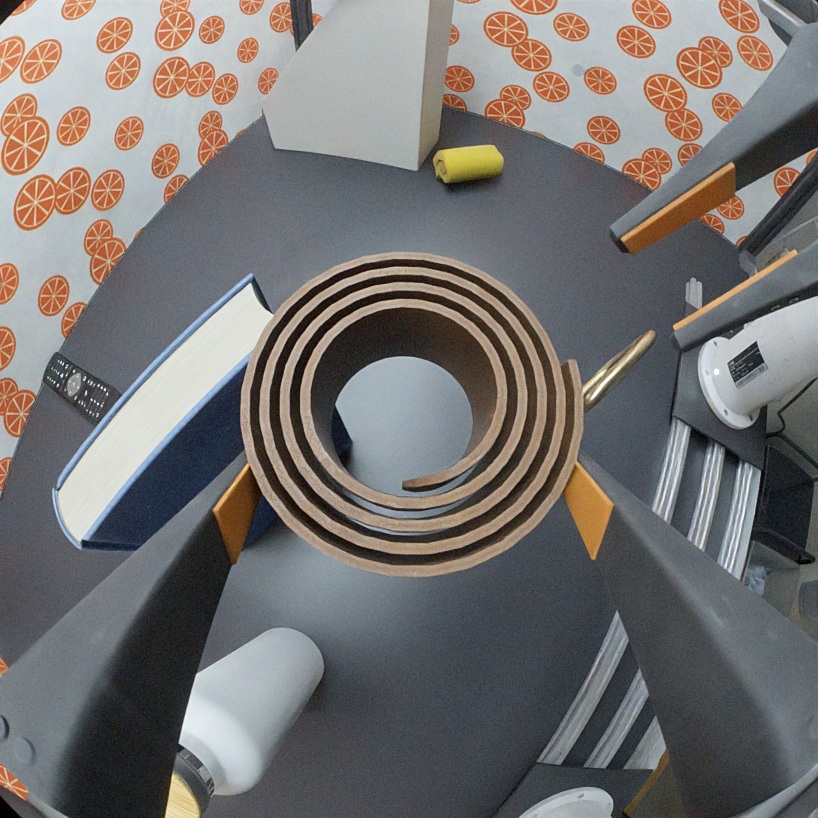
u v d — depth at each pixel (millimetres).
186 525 66
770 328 291
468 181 517
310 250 463
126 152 353
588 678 319
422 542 89
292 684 226
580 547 370
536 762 273
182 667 50
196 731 122
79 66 174
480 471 98
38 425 370
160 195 469
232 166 519
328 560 356
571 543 371
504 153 548
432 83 396
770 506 965
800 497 823
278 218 480
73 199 312
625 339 448
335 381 119
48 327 367
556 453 95
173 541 61
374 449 392
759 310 54
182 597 56
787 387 295
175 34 270
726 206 483
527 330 107
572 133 538
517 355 101
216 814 232
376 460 388
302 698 231
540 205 511
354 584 351
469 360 113
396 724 306
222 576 74
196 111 424
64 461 360
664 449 407
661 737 277
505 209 502
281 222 478
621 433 410
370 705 311
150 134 373
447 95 566
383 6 263
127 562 53
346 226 478
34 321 336
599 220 512
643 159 510
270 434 92
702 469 401
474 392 121
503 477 97
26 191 226
